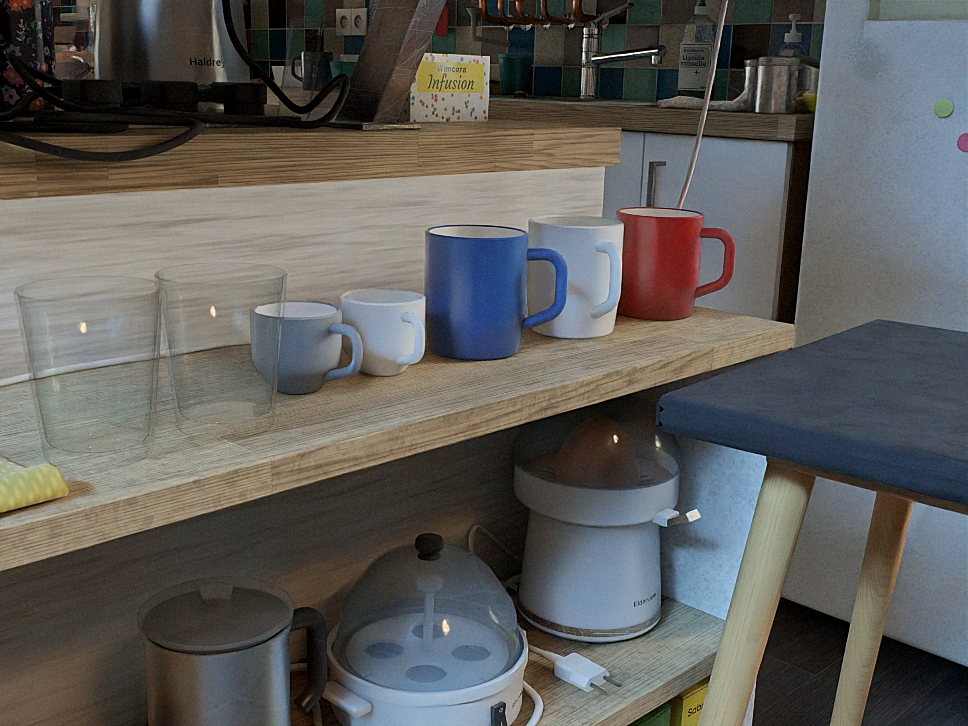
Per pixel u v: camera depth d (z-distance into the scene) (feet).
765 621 2.725
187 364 2.755
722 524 3.660
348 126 3.303
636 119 6.834
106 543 2.836
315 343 2.456
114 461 2.066
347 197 3.165
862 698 3.659
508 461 3.884
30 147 2.467
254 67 3.359
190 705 2.453
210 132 2.911
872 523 3.439
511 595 3.837
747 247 6.509
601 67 9.464
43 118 2.660
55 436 2.195
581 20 9.153
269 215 2.992
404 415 2.397
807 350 3.083
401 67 3.240
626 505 3.360
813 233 6.132
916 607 6.053
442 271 2.826
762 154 6.347
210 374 2.672
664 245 3.344
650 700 3.275
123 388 2.535
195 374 2.668
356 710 2.823
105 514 1.882
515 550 4.007
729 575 3.672
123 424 2.281
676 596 3.840
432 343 2.914
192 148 2.792
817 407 2.528
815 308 6.194
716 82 8.710
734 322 3.429
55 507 1.844
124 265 2.724
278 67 11.048
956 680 6.164
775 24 8.288
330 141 3.086
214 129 3.058
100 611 2.862
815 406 2.536
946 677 6.193
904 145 5.704
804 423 2.404
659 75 9.065
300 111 3.254
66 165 2.574
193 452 2.127
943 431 2.368
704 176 6.637
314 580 3.357
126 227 2.708
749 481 3.561
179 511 1.984
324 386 2.599
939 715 5.815
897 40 5.646
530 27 9.906
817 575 6.449
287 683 2.601
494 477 3.848
